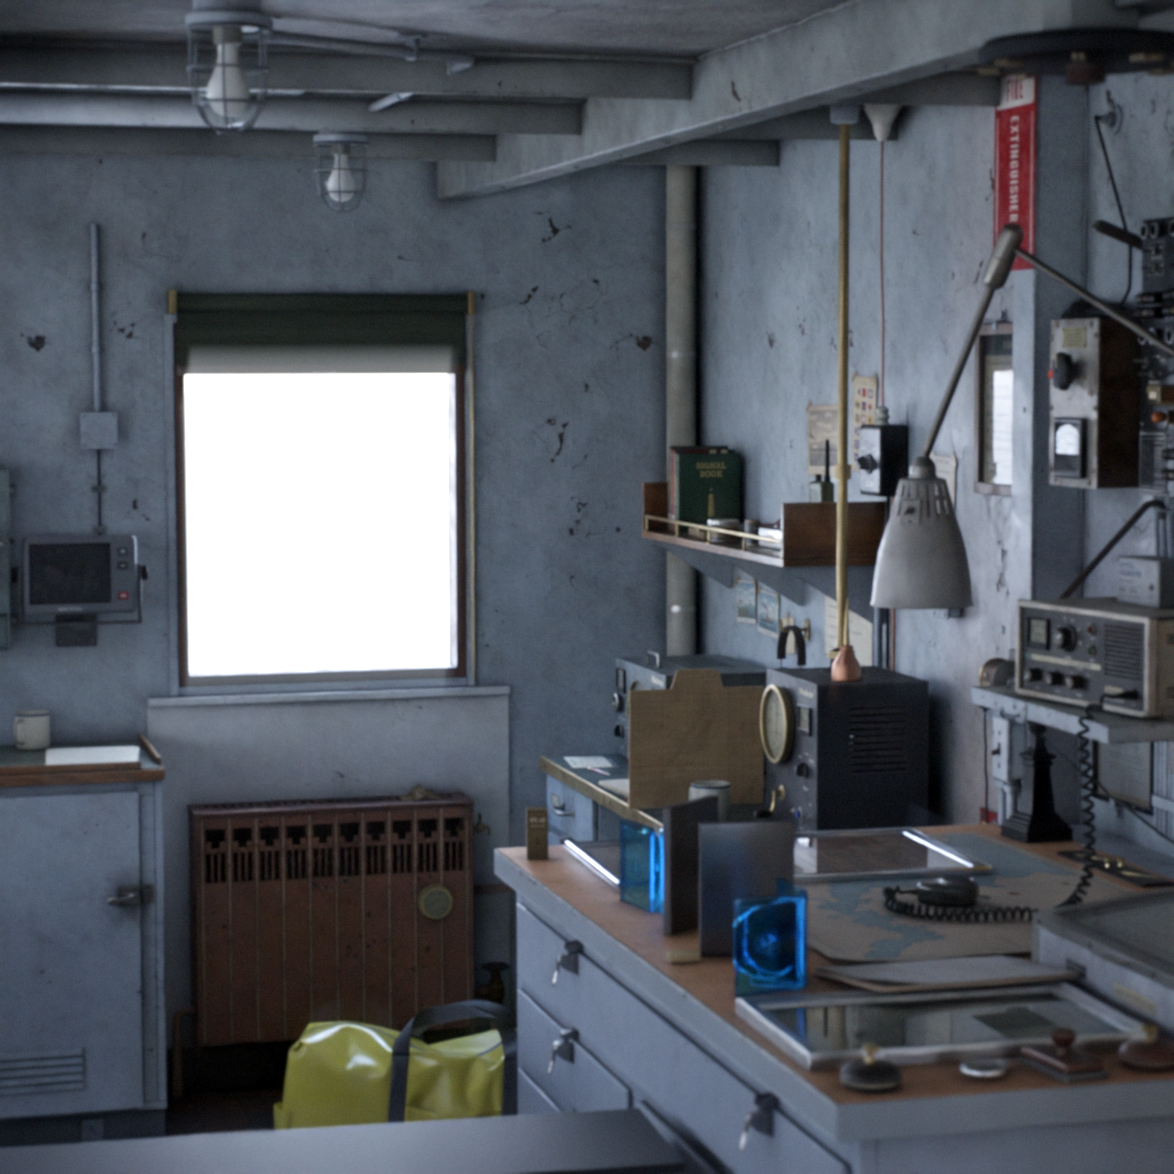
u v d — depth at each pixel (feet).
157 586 22.422
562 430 23.219
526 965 15.240
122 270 22.154
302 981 22.492
